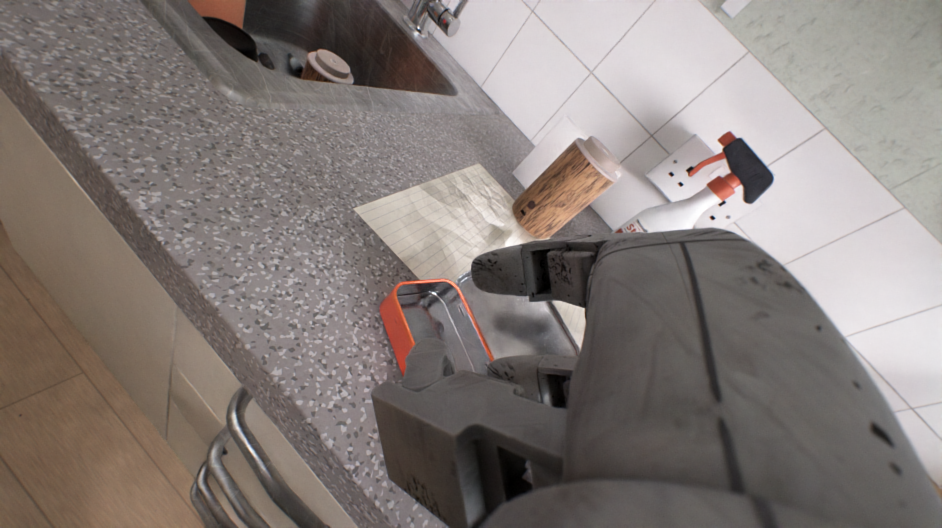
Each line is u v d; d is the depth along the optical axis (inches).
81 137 6.46
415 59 22.76
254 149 8.86
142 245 6.78
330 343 7.07
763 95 18.40
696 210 18.63
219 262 6.66
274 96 10.35
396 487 6.24
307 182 9.32
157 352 16.09
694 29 18.76
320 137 10.79
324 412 6.24
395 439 3.26
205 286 6.26
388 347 7.85
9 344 27.51
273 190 8.47
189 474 29.38
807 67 17.38
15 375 26.77
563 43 22.06
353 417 6.49
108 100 7.22
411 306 8.88
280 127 9.94
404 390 3.41
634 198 23.45
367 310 8.09
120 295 15.45
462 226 12.76
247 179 8.19
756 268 2.09
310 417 6.05
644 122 21.51
